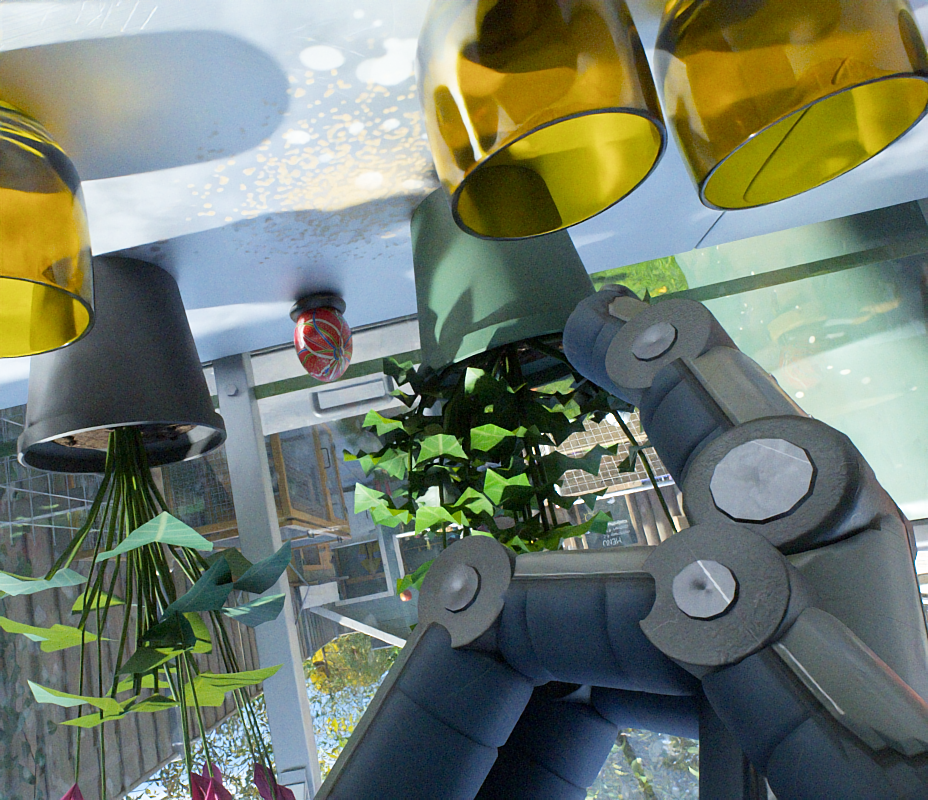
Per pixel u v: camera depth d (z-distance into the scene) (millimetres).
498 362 380
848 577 67
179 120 278
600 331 117
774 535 73
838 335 731
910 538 77
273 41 247
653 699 89
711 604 65
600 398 303
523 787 95
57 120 264
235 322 496
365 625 7132
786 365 786
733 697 61
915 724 51
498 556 90
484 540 94
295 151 313
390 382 995
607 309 119
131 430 385
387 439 371
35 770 2291
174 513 3900
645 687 73
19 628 315
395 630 7255
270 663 528
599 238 473
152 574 371
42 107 256
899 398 698
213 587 339
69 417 331
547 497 307
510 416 345
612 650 73
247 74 260
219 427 379
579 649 76
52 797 2406
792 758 54
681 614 67
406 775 84
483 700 85
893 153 430
